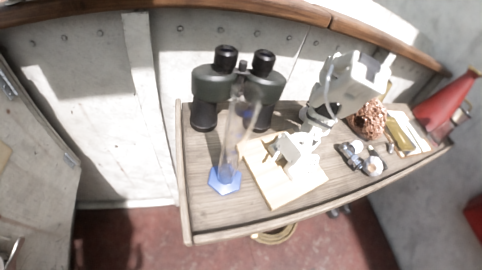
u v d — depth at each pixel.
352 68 0.185
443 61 0.696
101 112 0.455
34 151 0.302
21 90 0.273
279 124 0.443
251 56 0.452
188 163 0.329
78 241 0.739
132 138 0.577
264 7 0.293
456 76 0.639
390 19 0.577
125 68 0.381
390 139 0.502
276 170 0.342
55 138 0.407
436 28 0.690
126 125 0.523
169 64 0.411
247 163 0.342
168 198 1.057
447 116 0.547
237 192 0.311
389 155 0.454
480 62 0.506
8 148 0.224
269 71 0.298
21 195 0.242
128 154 0.639
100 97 0.417
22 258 0.200
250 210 0.294
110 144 0.569
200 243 0.244
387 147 0.476
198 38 0.379
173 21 0.333
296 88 0.583
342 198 0.317
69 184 0.437
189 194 0.292
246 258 0.917
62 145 0.441
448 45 0.648
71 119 0.435
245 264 0.893
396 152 0.469
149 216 0.962
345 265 0.939
